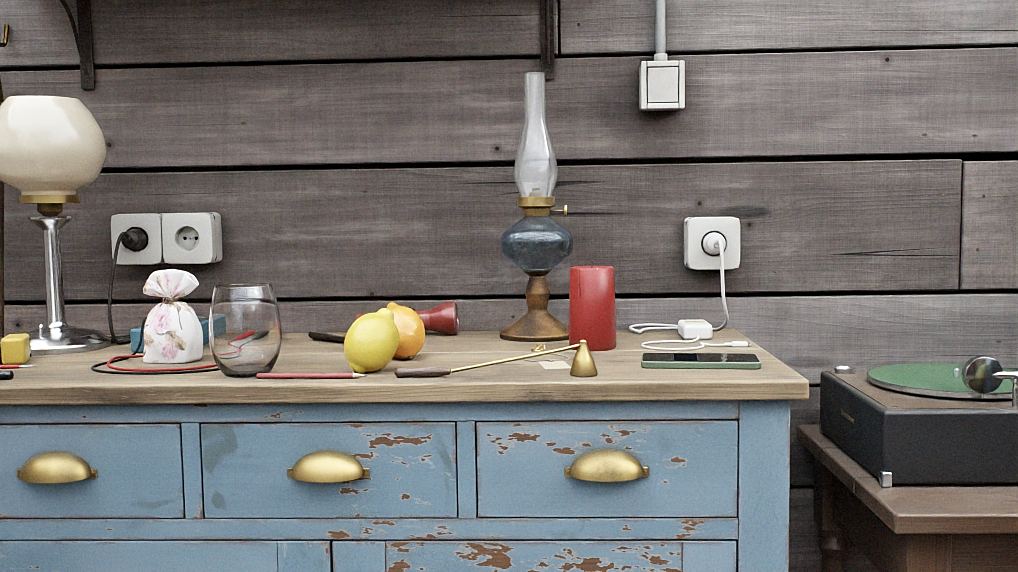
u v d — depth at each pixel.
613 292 1.390
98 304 1.665
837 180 1.589
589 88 1.595
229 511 1.200
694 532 1.177
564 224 1.615
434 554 1.194
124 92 1.629
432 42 1.598
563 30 1.589
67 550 1.214
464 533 1.190
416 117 1.611
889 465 1.249
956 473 1.246
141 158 1.637
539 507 1.182
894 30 1.567
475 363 1.292
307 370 1.258
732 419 1.172
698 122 1.592
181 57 1.618
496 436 1.177
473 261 1.627
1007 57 1.562
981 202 1.584
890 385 1.352
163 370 1.267
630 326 1.577
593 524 1.182
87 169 1.448
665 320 1.621
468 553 1.192
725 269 1.563
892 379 1.383
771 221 1.600
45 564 1.216
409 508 1.190
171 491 1.201
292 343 1.508
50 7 1.620
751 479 1.168
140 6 1.614
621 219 1.610
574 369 1.182
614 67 1.590
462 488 1.185
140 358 1.381
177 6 1.611
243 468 1.194
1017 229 1.585
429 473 1.185
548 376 1.187
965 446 1.243
